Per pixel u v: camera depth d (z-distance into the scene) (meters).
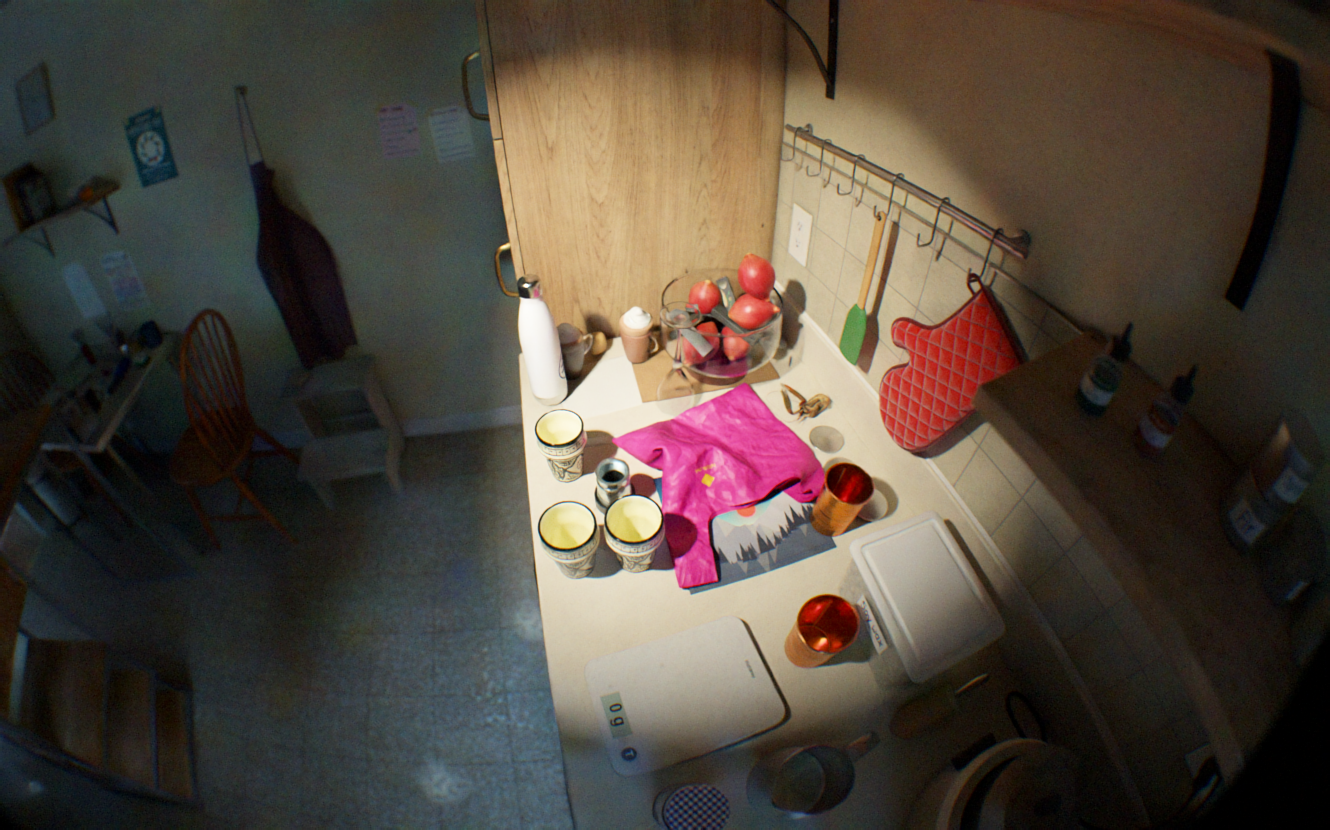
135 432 1.653
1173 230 0.221
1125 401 0.240
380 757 0.839
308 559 1.442
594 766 0.374
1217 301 0.175
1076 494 0.197
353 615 1.266
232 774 0.630
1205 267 0.188
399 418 1.985
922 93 0.541
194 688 0.856
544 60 0.801
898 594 0.420
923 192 0.538
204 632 1.067
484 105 1.426
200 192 1.331
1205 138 0.168
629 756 0.372
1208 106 0.157
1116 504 0.174
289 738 0.819
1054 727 0.233
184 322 1.548
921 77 0.534
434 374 1.898
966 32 0.432
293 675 1.023
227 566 1.346
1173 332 0.227
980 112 0.448
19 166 0.991
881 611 0.408
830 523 0.605
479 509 1.691
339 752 0.824
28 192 0.969
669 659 0.483
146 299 1.454
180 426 1.795
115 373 1.221
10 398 1.147
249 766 0.681
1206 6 0.072
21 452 0.601
